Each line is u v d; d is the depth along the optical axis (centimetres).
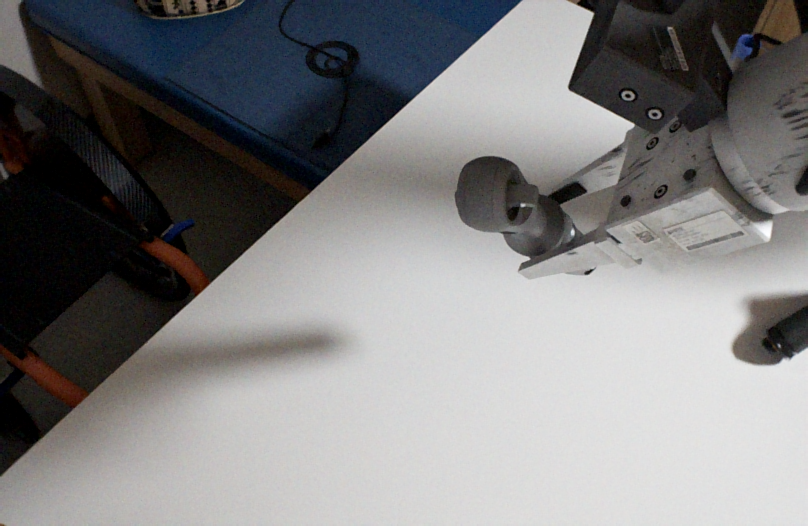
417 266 83.9
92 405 74.5
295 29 156.7
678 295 82.1
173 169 202.1
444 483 70.5
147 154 204.7
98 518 68.4
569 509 69.3
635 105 33.9
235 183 199.6
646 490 70.3
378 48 153.7
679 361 77.7
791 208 35.4
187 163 203.3
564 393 75.7
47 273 128.5
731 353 78.3
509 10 161.5
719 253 38.5
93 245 131.3
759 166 34.0
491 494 70.0
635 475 71.1
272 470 71.1
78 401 115.7
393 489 70.2
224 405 74.6
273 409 74.4
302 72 149.6
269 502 69.4
